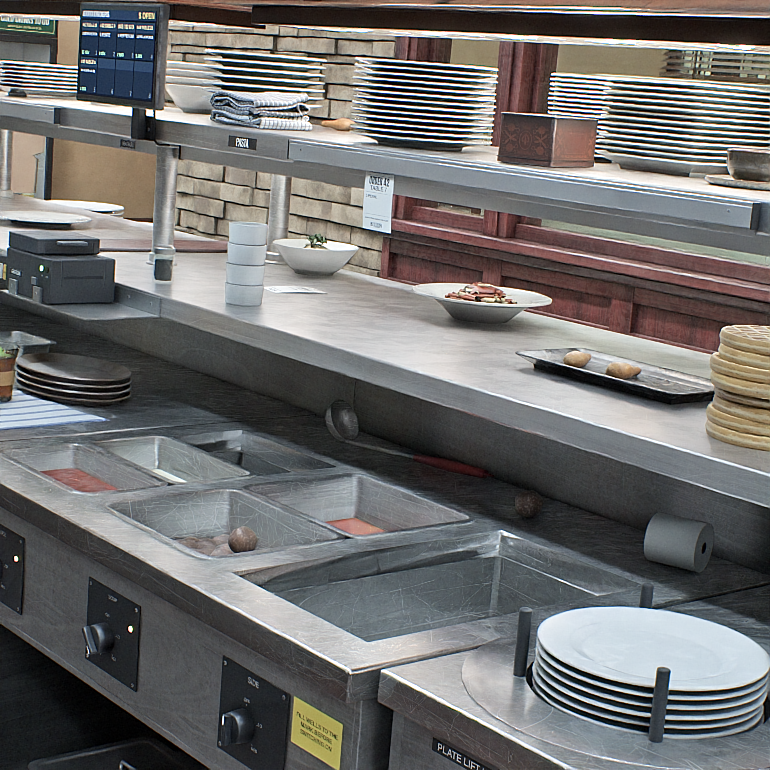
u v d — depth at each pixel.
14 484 2.551
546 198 2.530
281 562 2.259
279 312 3.072
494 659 1.935
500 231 5.455
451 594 2.474
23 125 4.158
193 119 3.538
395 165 2.794
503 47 5.393
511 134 2.641
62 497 2.499
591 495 2.701
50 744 3.027
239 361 3.503
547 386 2.525
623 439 2.234
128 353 3.769
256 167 3.349
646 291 4.978
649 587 2.002
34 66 4.195
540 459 2.791
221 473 2.799
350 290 3.473
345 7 3.089
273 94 3.409
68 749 3.055
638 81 2.713
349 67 6.037
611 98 2.763
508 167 2.598
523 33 2.785
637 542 2.510
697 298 4.784
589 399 2.445
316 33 6.180
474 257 5.583
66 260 3.201
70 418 3.040
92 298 3.254
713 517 2.499
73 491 2.525
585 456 2.707
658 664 1.835
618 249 5.097
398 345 2.801
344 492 2.772
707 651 1.892
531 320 3.241
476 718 1.758
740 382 2.173
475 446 2.921
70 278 3.213
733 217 2.230
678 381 2.591
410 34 3.331
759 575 2.384
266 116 3.299
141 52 3.298
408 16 3.020
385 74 2.889
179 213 7.060
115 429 2.986
